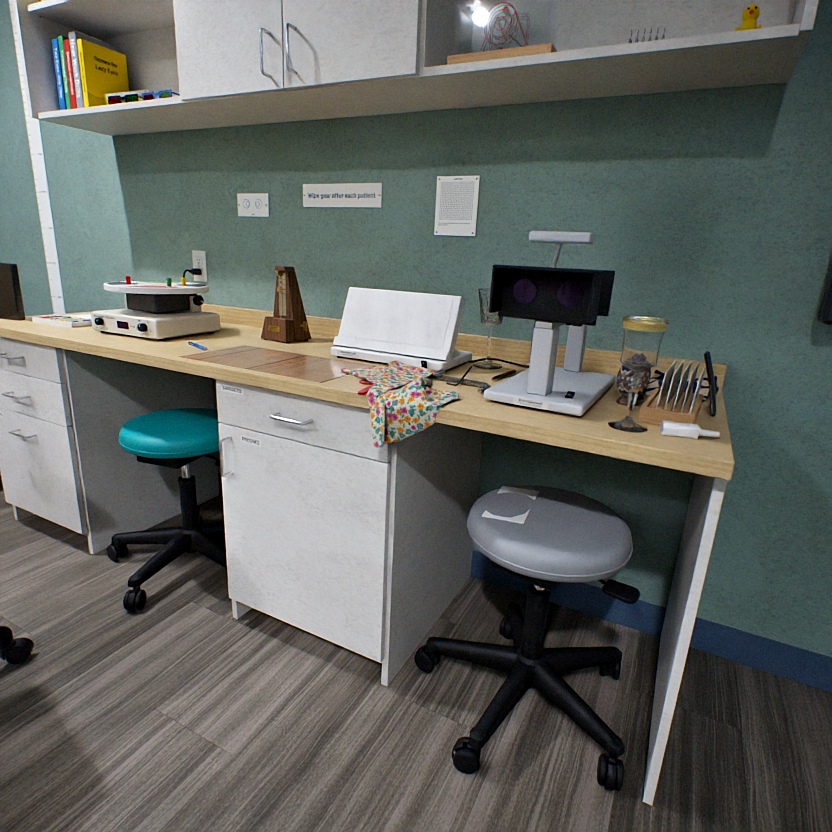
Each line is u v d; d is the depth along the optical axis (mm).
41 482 1830
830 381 1230
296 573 1353
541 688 1232
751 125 1188
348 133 1637
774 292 1239
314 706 1260
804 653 1385
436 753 1156
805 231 1188
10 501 1965
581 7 1271
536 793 1080
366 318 1450
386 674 1319
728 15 1151
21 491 1909
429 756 1148
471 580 1781
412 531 1301
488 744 1184
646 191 1310
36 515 2058
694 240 1288
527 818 1031
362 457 1176
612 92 1261
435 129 1512
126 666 1350
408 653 1417
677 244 1306
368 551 1226
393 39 1205
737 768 1156
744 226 1236
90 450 1751
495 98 1354
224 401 1328
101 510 1822
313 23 1284
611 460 1501
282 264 1866
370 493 1184
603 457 1510
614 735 1109
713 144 1227
